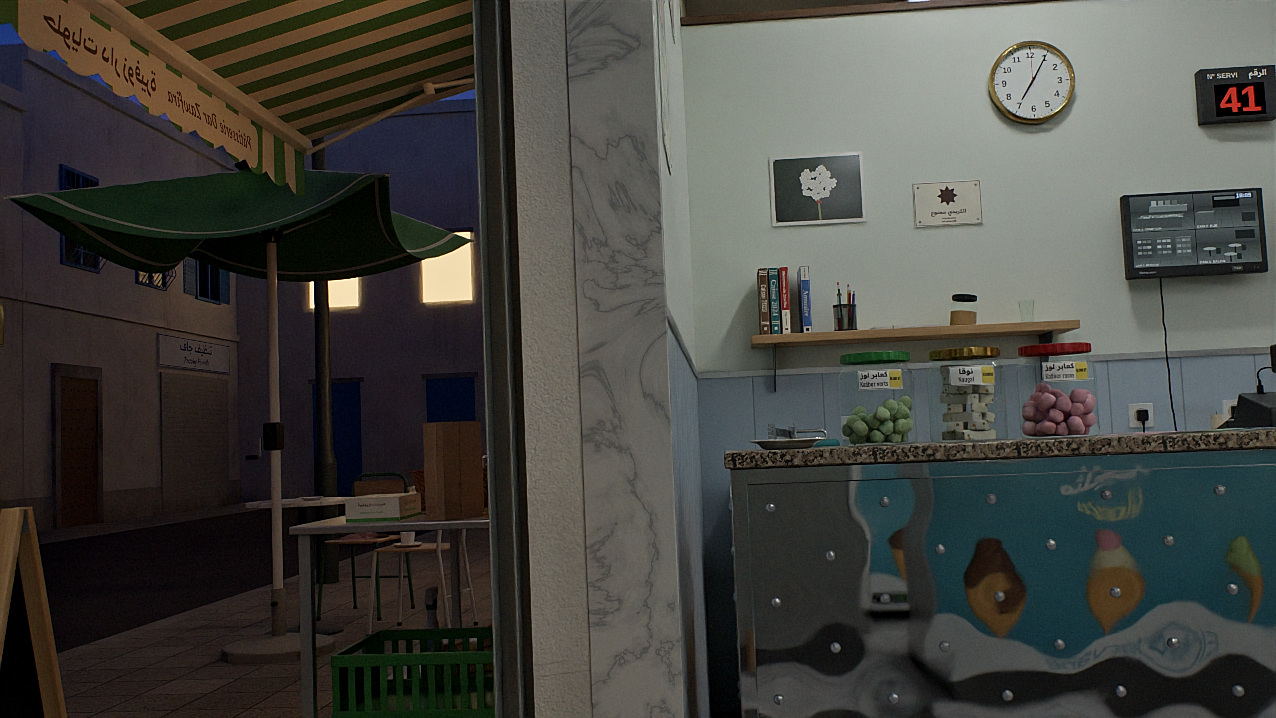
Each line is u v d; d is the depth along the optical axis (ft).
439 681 10.872
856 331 13.025
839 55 13.988
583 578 6.453
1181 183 13.566
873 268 13.782
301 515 20.966
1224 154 13.550
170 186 18.173
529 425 6.536
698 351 13.880
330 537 28.685
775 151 13.971
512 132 6.844
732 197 13.974
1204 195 13.258
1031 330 12.879
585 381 6.511
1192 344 13.432
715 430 13.800
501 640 6.646
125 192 17.708
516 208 6.811
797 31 14.049
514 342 6.758
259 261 21.411
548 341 6.560
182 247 19.802
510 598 6.658
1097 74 13.729
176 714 14.671
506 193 6.730
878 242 13.798
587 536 6.451
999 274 13.661
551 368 6.548
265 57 13.478
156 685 16.608
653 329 6.501
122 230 17.010
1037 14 13.833
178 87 12.768
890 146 13.865
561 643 6.438
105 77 11.208
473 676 11.110
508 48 6.881
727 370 13.837
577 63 6.639
